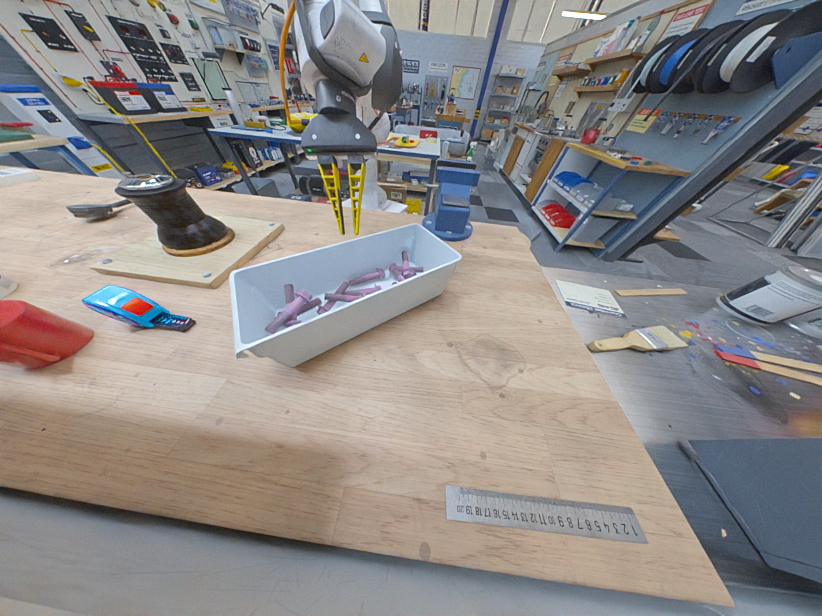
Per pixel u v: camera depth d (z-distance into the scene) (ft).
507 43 19.371
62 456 0.627
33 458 0.618
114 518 0.584
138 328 0.955
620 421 0.826
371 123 2.239
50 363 0.804
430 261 1.281
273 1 11.475
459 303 1.232
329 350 0.952
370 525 0.579
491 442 0.743
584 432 0.789
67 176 2.111
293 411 0.765
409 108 17.415
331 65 0.743
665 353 1.276
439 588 0.504
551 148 8.367
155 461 0.637
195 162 8.735
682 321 1.490
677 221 10.552
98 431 0.677
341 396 0.815
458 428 0.767
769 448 0.708
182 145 8.192
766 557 0.683
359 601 0.426
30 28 4.410
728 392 1.119
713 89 4.419
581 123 9.030
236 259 1.278
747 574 0.663
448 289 1.313
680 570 0.561
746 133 4.275
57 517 0.543
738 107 4.362
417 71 21.503
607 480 0.690
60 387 0.758
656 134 5.925
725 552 0.695
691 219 10.931
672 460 0.876
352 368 0.900
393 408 0.799
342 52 0.698
